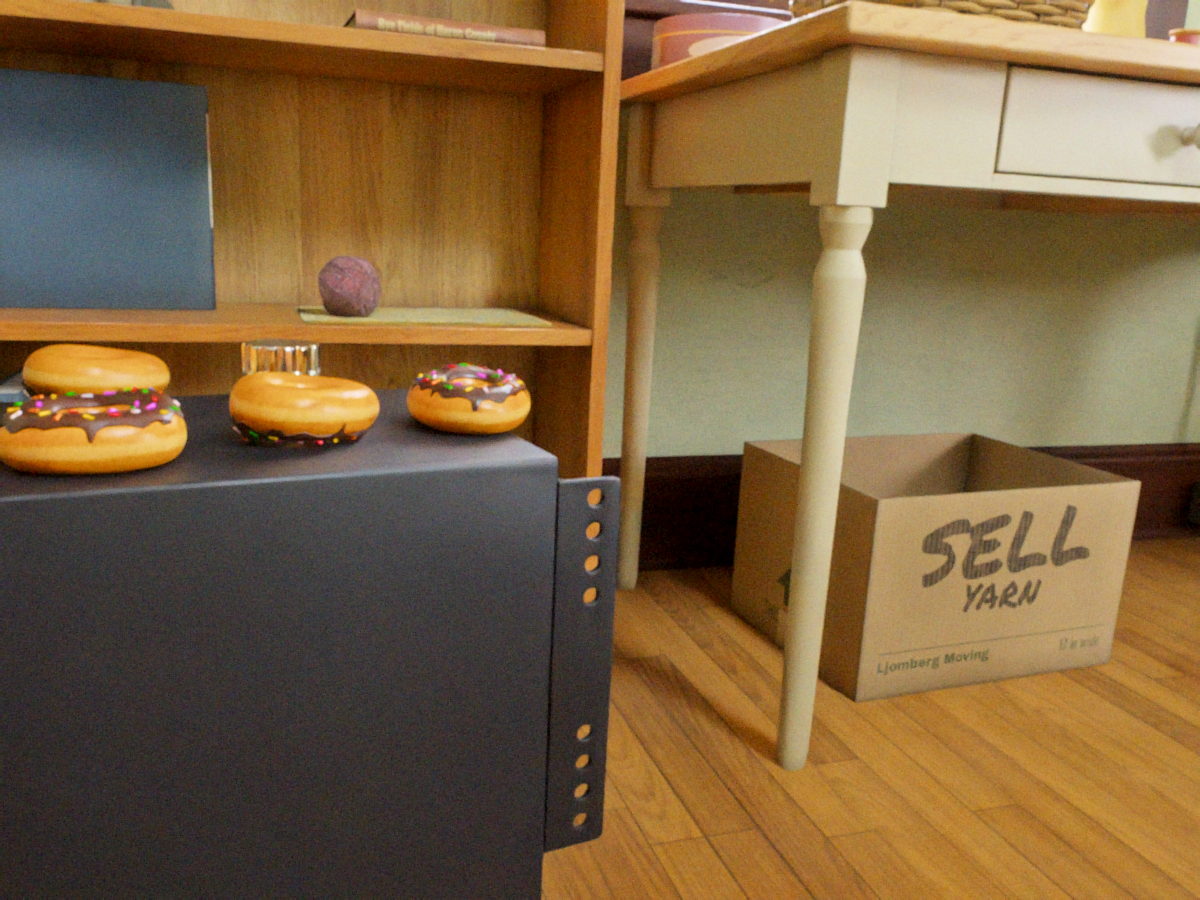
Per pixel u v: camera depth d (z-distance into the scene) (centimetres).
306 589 63.9
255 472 62.3
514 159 145.0
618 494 73.1
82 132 116.6
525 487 69.5
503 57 114.2
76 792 60.2
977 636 129.0
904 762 110.8
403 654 68.1
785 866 91.7
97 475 59.9
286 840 67.2
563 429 138.8
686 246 159.2
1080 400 189.9
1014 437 187.3
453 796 72.5
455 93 140.5
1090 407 191.1
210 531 60.4
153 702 61.1
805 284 167.0
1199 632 152.6
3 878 59.4
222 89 131.7
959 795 104.7
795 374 170.4
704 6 147.4
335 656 65.9
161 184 120.8
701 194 157.9
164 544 59.3
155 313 119.6
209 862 65.1
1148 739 118.6
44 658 57.7
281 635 63.9
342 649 66.0
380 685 67.8
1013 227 176.5
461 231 145.2
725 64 107.4
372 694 67.7
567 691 75.0
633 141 143.7
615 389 161.3
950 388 180.5
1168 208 132.9
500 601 70.6
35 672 57.6
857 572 122.3
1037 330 183.2
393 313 131.2
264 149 134.9
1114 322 188.0
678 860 91.8
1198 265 190.8
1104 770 111.1
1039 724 121.0
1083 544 132.0
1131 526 134.7
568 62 116.5
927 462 159.7
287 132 135.2
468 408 74.0
